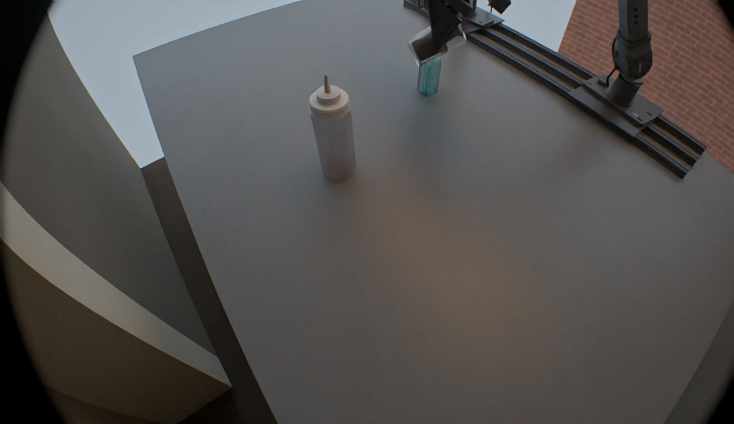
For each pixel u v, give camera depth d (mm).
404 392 435
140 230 1114
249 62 931
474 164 690
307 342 474
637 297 513
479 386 439
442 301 513
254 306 505
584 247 571
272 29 1057
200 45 1003
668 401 413
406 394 434
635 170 687
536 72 874
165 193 1624
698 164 704
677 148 710
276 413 416
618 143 739
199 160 693
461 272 542
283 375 446
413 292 521
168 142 728
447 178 666
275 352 464
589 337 476
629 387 430
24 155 526
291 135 740
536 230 592
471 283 531
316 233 585
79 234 635
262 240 576
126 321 640
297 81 869
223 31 1058
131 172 1449
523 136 745
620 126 735
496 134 748
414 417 416
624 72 709
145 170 1720
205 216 605
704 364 719
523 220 606
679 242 576
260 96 830
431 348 470
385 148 717
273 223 598
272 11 1146
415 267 547
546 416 413
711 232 589
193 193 638
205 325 1232
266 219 603
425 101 819
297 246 569
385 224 598
